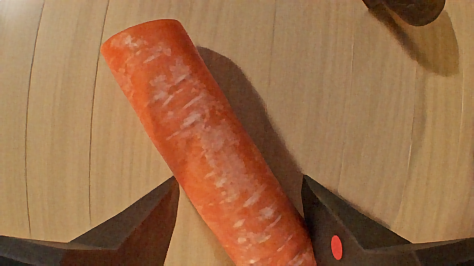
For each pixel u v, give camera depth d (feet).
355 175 0.453
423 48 0.445
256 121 0.432
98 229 0.256
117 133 0.417
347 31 0.431
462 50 0.453
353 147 0.448
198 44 0.415
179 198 0.412
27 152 0.405
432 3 0.309
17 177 0.406
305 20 0.424
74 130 0.410
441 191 0.473
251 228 0.331
